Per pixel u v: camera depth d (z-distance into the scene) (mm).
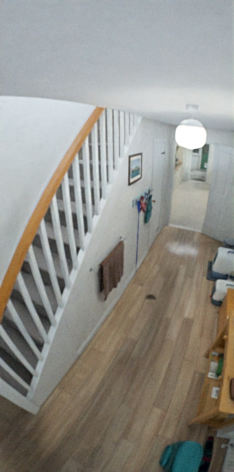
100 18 210
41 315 1636
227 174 3308
